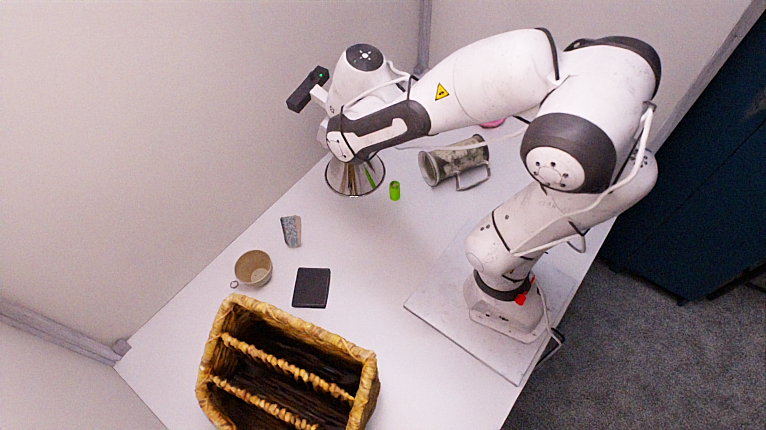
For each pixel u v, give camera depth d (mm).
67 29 634
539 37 489
